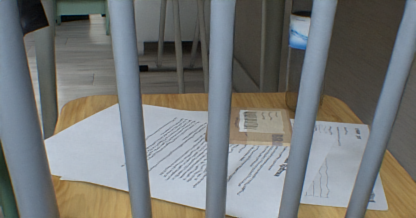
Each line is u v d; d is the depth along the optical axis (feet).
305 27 2.147
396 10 3.145
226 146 1.232
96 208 1.529
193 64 8.316
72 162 1.797
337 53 4.056
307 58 1.146
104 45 9.859
